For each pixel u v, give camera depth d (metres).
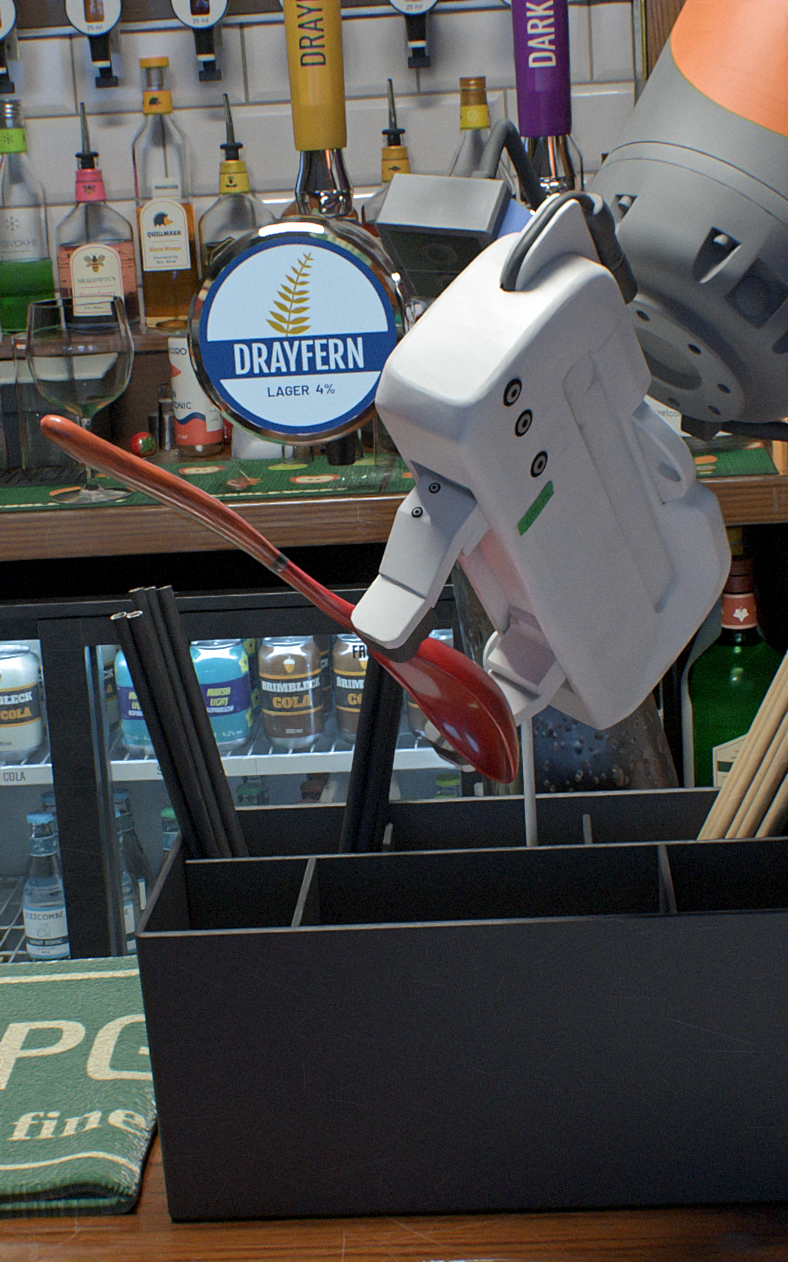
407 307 0.945
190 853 0.942
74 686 2.455
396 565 0.715
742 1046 0.837
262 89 2.860
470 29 2.829
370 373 0.945
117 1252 0.849
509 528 0.714
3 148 2.837
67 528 2.392
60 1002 1.055
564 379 0.706
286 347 0.945
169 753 0.930
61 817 2.488
